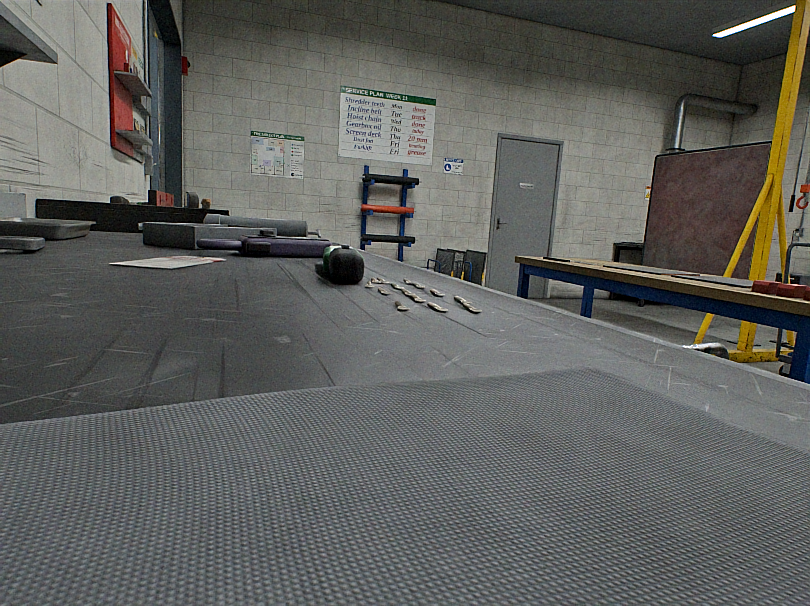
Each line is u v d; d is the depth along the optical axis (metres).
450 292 0.553
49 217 1.328
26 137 1.253
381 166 6.399
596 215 7.513
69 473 0.138
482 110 6.688
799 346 1.645
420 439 0.173
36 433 0.158
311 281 0.572
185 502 0.127
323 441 0.167
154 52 5.132
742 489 0.152
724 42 7.010
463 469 0.154
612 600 0.103
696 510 0.139
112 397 0.195
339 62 6.034
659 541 0.124
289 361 0.258
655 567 0.114
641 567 0.114
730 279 2.257
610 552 0.118
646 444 0.181
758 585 0.110
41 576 0.100
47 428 0.162
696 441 0.186
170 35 4.946
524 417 0.199
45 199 1.318
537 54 6.795
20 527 0.114
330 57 5.993
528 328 0.381
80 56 1.705
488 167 6.851
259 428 0.173
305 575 0.104
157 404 0.191
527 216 7.162
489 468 0.155
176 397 0.199
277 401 0.198
